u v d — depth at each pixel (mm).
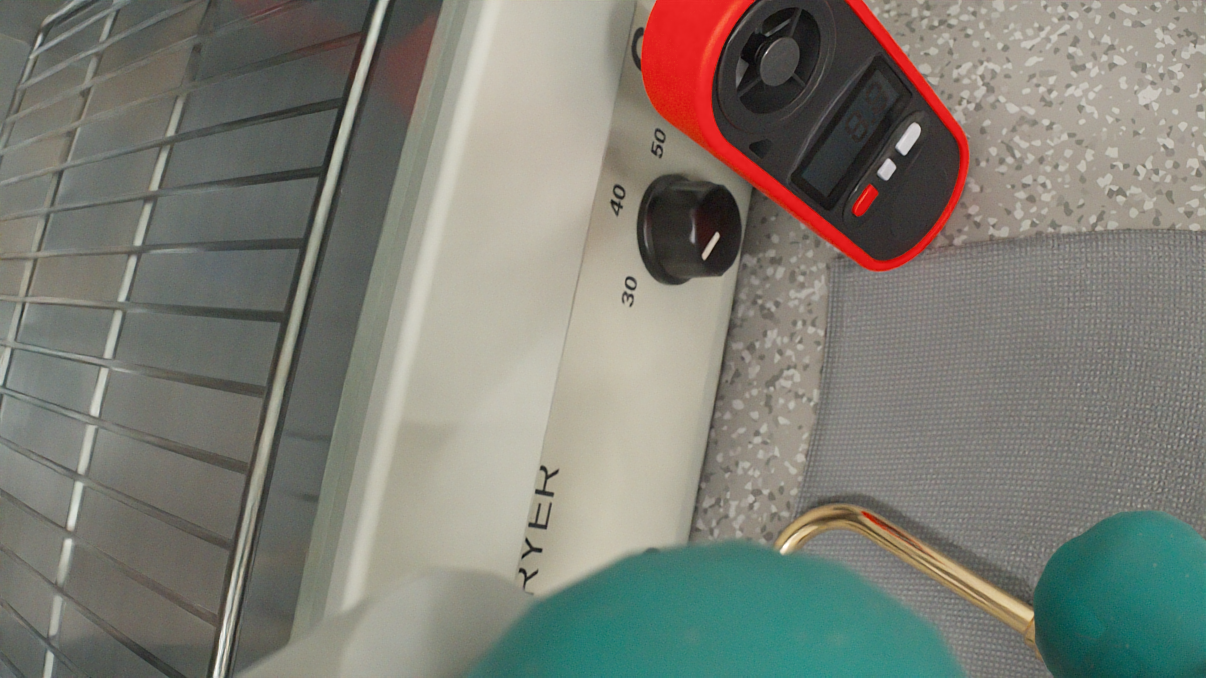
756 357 302
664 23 194
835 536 270
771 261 307
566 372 248
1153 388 226
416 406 186
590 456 257
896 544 248
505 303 203
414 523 187
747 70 208
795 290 299
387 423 182
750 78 209
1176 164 234
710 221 265
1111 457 229
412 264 188
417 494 187
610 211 258
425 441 188
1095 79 254
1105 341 236
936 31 290
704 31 186
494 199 199
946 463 256
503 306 203
